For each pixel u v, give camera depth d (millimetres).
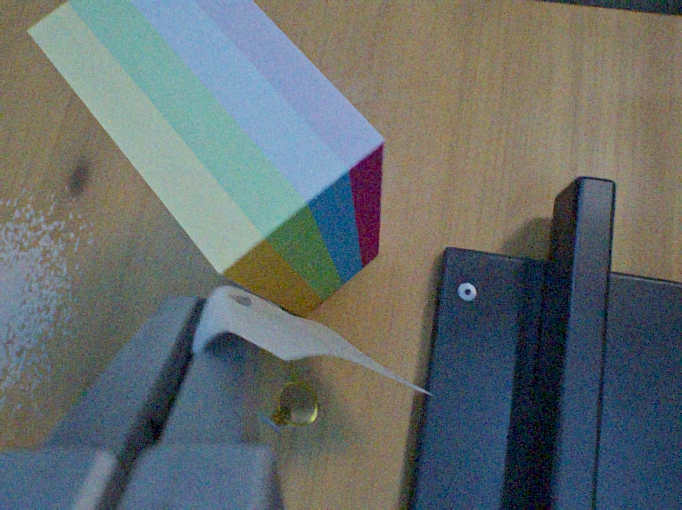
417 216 217
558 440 161
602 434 184
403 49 236
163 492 55
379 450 197
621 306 194
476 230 214
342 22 241
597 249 173
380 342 206
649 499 178
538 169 218
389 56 235
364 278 213
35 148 236
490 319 196
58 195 230
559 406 164
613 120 221
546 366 180
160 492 55
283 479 197
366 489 194
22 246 225
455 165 221
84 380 210
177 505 53
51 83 243
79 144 235
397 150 224
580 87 226
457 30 236
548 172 218
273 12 245
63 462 58
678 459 181
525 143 221
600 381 164
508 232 213
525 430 186
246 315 87
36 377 212
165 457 58
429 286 210
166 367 79
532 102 226
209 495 54
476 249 212
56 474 57
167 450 59
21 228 227
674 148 217
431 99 229
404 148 224
